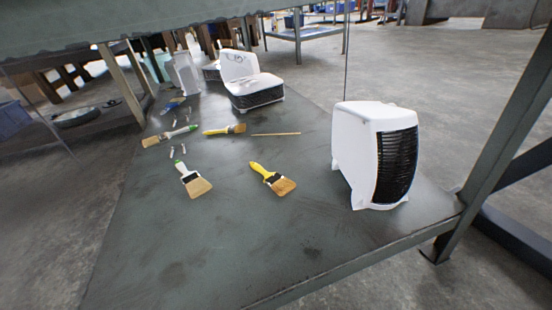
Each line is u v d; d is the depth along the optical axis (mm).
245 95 944
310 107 941
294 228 457
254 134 816
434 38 2403
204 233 479
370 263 409
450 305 463
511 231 520
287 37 2361
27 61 1055
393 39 2661
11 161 1373
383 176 392
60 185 1064
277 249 424
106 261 457
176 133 907
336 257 394
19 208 960
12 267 707
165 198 593
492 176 369
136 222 536
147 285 402
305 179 574
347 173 523
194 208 546
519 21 2163
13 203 998
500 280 487
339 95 1479
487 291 474
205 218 514
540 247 482
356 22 4223
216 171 660
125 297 390
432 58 1842
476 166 410
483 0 2393
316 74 1945
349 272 399
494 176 371
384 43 2555
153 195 611
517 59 1547
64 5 109
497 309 447
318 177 574
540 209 609
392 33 2977
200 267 416
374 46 2504
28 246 771
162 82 1734
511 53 1665
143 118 1354
